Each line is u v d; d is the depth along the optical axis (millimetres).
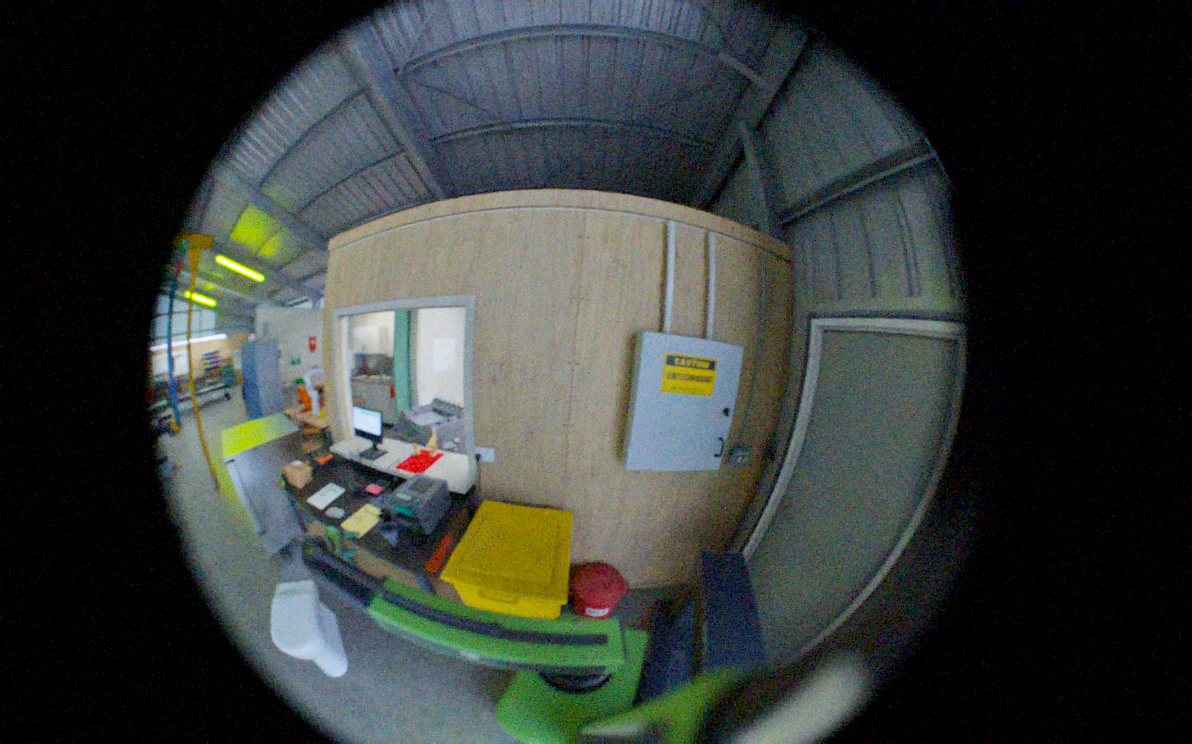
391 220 923
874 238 349
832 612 317
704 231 951
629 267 1006
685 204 2121
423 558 665
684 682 200
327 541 325
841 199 443
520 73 712
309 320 2788
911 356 281
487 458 1188
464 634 225
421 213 924
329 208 1547
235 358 3058
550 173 1924
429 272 1014
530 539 920
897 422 344
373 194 1691
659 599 439
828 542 545
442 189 1826
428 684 438
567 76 772
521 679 225
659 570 1365
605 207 929
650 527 1275
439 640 198
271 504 673
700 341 935
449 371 3068
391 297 1037
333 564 220
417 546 712
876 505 362
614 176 1916
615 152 1588
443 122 1073
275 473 784
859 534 395
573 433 1161
